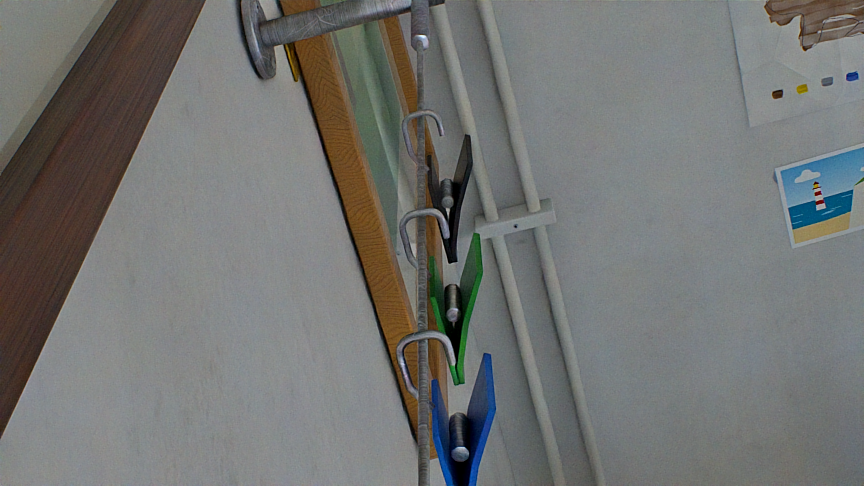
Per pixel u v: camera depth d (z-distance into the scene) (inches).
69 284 12.34
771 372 64.02
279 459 21.95
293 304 25.65
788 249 61.06
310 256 28.35
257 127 26.06
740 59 56.87
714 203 60.00
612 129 58.36
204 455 18.06
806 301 62.29
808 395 64.63
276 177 26.76
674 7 55.92
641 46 56.68
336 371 28.31
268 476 21.04
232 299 21.31
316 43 31.55
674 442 65.81
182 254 19.16
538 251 59.88
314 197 30.36
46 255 11.96
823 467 66.54
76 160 13.26
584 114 58.04
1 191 12.19
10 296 11.02
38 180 12.25
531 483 66.86
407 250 17.99
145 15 16.87
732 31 56.41
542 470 66.51
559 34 56.42
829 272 61.61
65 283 12.25
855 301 62.31
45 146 12.99
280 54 30.21
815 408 64.96
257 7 27.02
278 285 24.76
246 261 22.78
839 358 63.70
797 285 61.90
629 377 64.10
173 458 16.78
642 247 60.97
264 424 21.51
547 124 58.24
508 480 63.17
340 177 33.12
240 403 20.40
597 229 60.54
